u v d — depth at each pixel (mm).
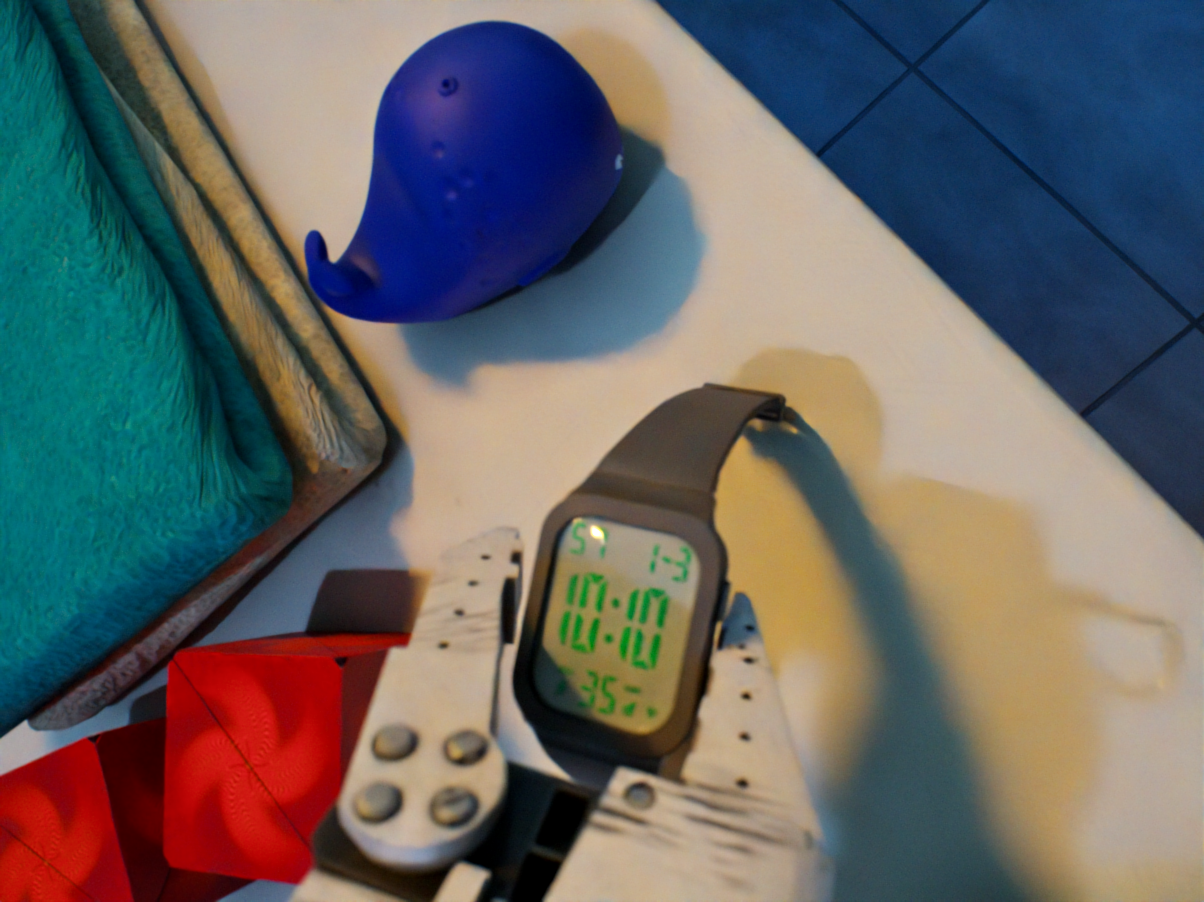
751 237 266
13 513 263
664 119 279
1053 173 927
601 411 276
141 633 292
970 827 230
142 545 248
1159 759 218
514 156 228
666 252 275
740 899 108
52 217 269
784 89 1034
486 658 137
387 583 296
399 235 259
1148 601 222
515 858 115
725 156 271
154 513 247
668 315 272
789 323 260
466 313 296
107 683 303
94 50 344
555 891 107
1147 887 216
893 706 240
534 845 117
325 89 325
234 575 290
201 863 237
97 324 259
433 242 247
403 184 240
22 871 258
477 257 246
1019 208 935
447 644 154
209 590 289
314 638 280
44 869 255
